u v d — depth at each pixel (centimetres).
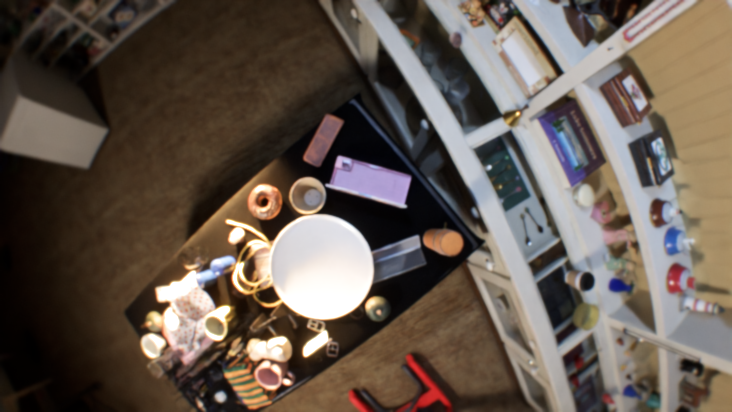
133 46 169.8
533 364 105.9
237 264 85.5
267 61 167.1
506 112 84.4
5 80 78.5
